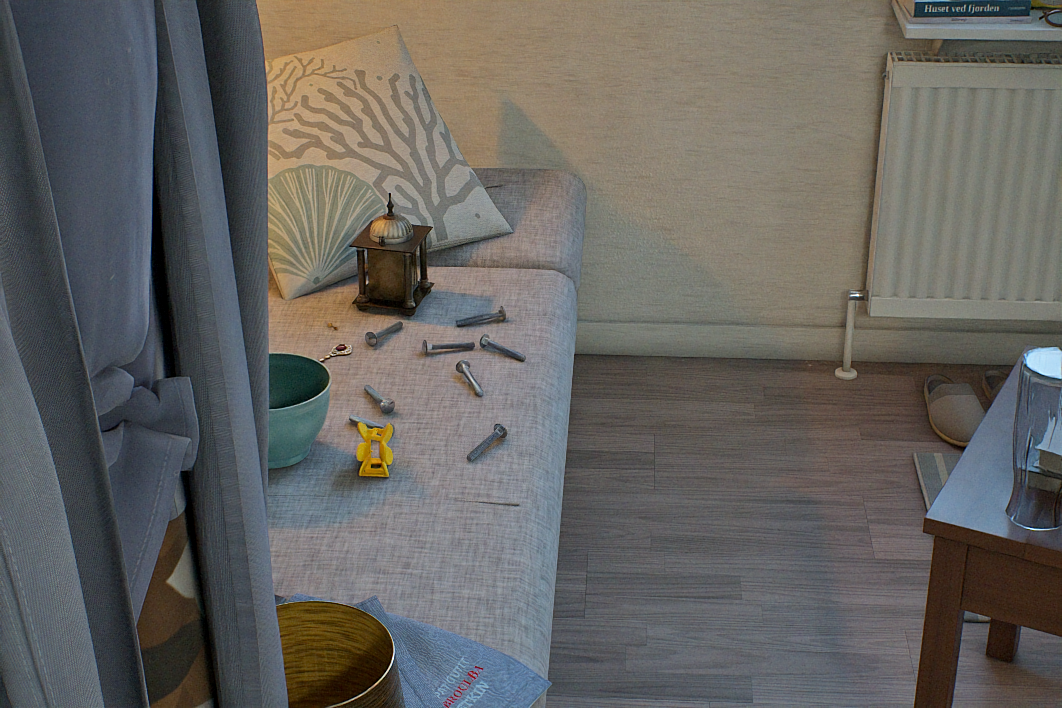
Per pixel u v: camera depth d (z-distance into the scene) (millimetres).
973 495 2159
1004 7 3035
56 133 813
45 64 797
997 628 2665
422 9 3270
